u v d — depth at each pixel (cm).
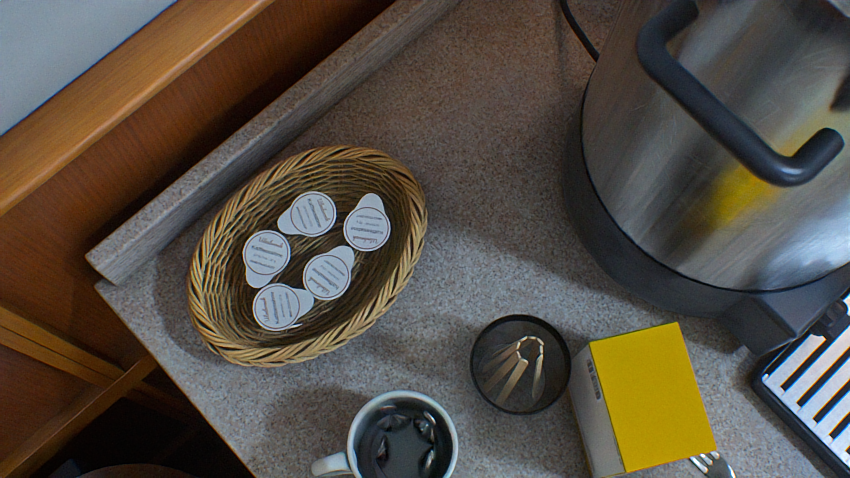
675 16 45.7
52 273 81.7
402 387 81.6
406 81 89.3
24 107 62.8
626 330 83.2
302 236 84.7
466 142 87.7
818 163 43.7
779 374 79.9
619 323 83.4
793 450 80.6
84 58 63.5
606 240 77.0
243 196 81.1
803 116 46.1
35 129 63.2
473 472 79.7
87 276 87.1
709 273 69.7
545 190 86.6
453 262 84.6
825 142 44.2
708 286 72.2
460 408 81.2
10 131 63.2
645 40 44.8
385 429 76.0
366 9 87.4
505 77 89.5
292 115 82.7
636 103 59.7
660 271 73.7
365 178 85.1
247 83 81.4
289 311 79.9
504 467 79.9
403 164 82.9
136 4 63.2
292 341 81.8
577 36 88.2
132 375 111.5
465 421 80.9
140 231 78.8
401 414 75.4
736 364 82.5
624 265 77.6
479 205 86.1
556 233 85.5
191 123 79.6
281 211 85.7
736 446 80.6
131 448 141.3
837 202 52.7
